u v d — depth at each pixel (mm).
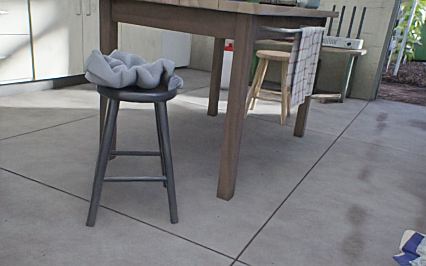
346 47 3479
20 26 2579
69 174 1668
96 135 2142
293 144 2323
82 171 1706
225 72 3535
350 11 3666
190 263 1184
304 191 1731
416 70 5463
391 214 1616
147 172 1756
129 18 1599
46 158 1800
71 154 1868
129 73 1207
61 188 1548
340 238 1402
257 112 2952
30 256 1157
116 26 1674
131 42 3531
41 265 1124
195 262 1191
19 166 1699
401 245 1379
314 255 1288
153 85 1250
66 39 2908
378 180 1935
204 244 1280
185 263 1182
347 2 3661
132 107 2741
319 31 1753
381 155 2290
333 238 1397
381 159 2226
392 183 1918
